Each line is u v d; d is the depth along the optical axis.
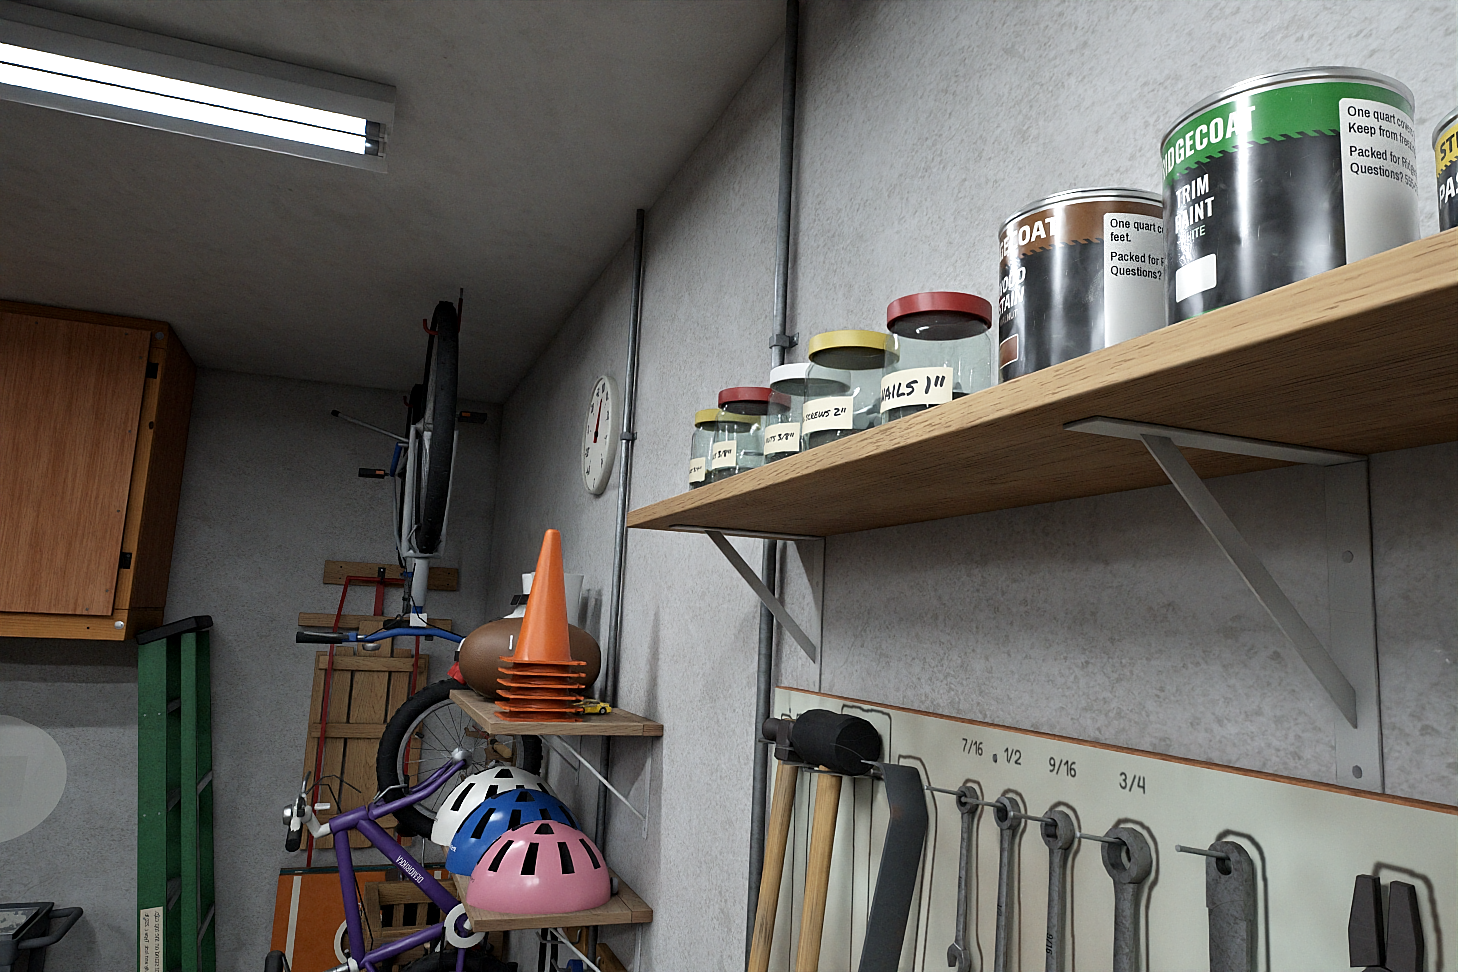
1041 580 0.804
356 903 2.355
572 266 2.519
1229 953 0.568
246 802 3.674
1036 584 0.810
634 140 1.844
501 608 3.648
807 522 1.037
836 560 1.150
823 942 1.050
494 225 2.278
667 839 1.619
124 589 3.061
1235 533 0.526
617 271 2.385
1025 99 0.891
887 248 1.108
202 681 3.538
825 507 0.904
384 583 3.889
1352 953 0.494
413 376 3.782
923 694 0.950
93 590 3.008
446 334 2.425
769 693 1.265
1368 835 0.512
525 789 1.929
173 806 3.486
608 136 1.833
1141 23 0.759
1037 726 0.791
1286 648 0.589
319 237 2.404
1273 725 0.592
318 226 2.335
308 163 2.005
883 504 0.864
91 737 3.526
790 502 0.881
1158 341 0.409
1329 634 0.564
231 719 3.690
